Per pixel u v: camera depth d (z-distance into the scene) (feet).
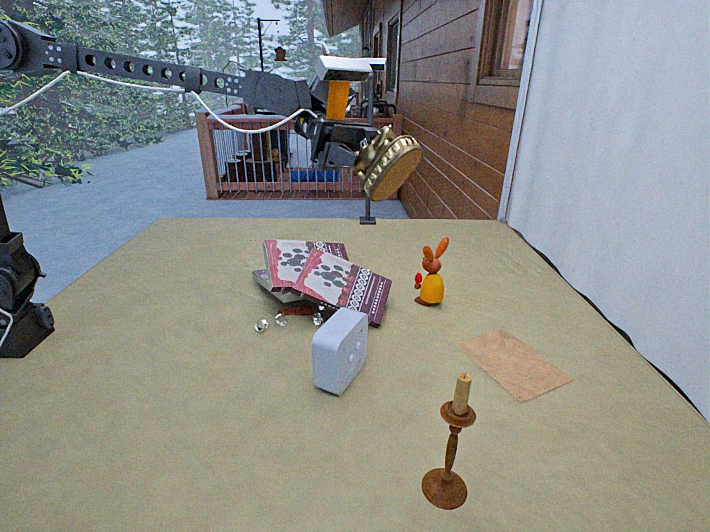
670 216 2.329
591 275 3.113
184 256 3.792
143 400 2.098
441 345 2.576
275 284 2.707
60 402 2.067
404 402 2.118
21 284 2.278
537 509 1.582
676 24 2.222
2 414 1.978
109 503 1.576
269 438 1.893
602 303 2.962
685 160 2.218
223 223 4.653
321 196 15.826
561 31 3.519
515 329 2.749
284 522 1.528
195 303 3.011
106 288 3.202
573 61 3.362
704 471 1.728
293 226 4.584
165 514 1.544
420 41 11.483
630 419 2.012
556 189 3.702
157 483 1.665
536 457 1.808
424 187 11.262
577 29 3.286
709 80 2.047
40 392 2.129
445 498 1.597
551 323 2.821
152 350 2.486
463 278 3.445
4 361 2.354
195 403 2.088
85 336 2.605
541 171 3.932
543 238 3.948
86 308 2.921
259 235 4.314
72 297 3.063
